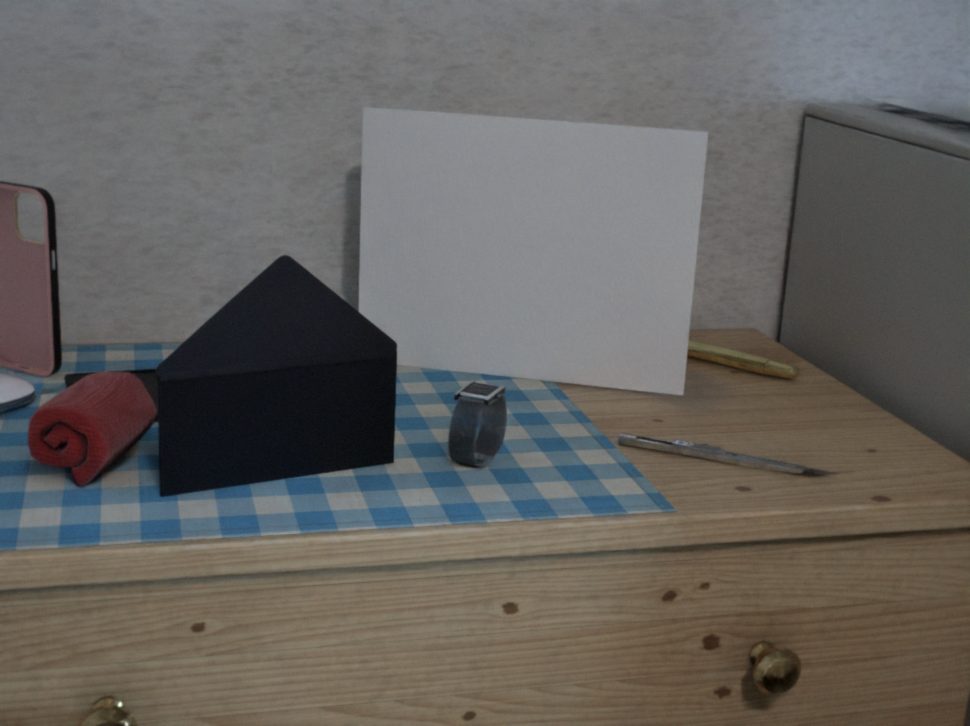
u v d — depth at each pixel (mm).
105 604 819
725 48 1271
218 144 1185
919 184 1108
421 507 879
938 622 976
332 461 926
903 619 967
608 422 1057
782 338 1349
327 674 869
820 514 912
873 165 1176
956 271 1062
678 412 1088
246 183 1201
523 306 1133
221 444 883
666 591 912
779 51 1284
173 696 848
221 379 870
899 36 1309
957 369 1065
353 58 1191
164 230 1196
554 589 891
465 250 1130
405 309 1155
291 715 872
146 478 904
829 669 965
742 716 958
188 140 1178
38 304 1090
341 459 929
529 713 915
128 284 1202
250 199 1206
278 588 843
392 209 1133
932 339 1097
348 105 1202
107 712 810
